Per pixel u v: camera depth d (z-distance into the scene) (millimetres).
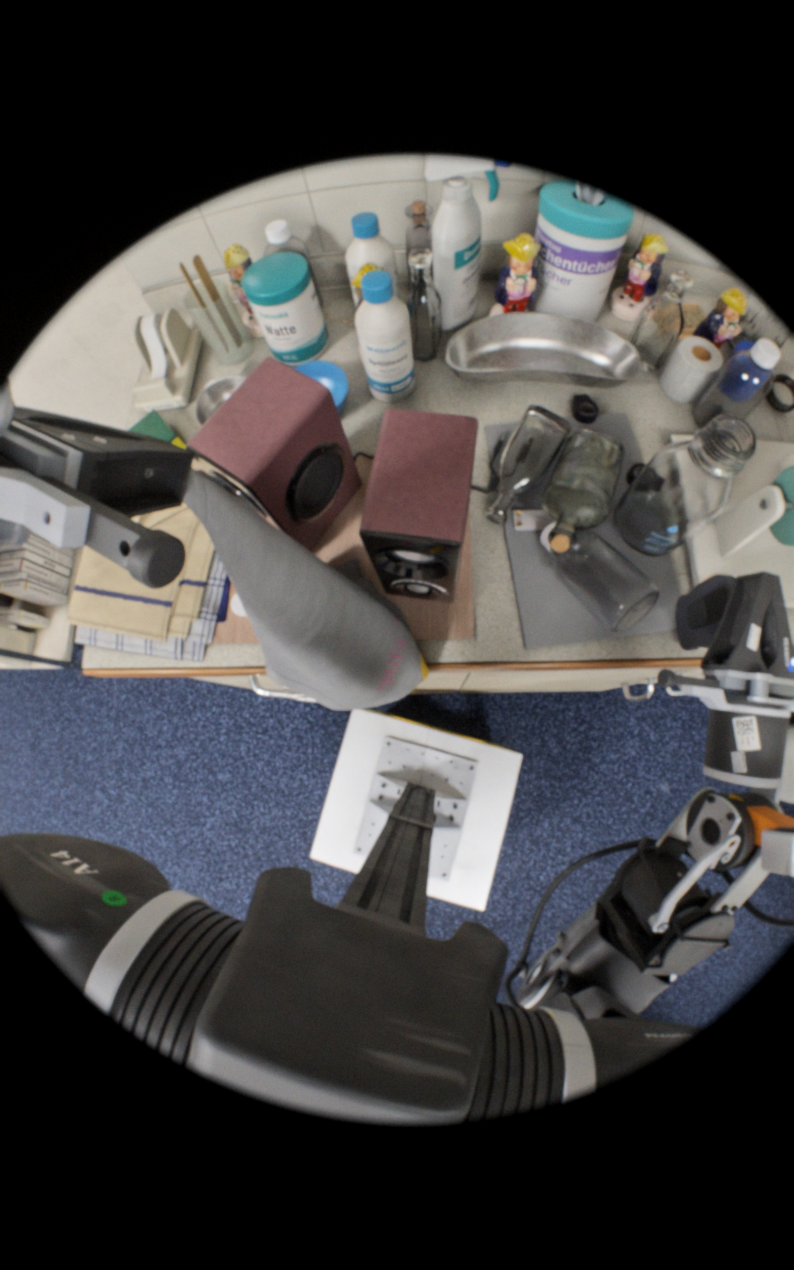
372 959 177
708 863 259
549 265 458
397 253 529
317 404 345
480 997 166
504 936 1198
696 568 447
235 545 232
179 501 184
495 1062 138
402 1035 132
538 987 327
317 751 1339
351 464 449
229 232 481
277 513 390
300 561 275
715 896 268
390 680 435
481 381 522
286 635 310
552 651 459
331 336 561
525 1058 141
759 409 502
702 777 1248
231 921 186
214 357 569
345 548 493
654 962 278
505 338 528
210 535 227
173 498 185
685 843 301
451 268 455
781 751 267
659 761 1267
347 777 861
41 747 1398
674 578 461
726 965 1123
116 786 1355
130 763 1368
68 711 1418
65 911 149
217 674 489
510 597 473
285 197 440
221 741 1364
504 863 1241
